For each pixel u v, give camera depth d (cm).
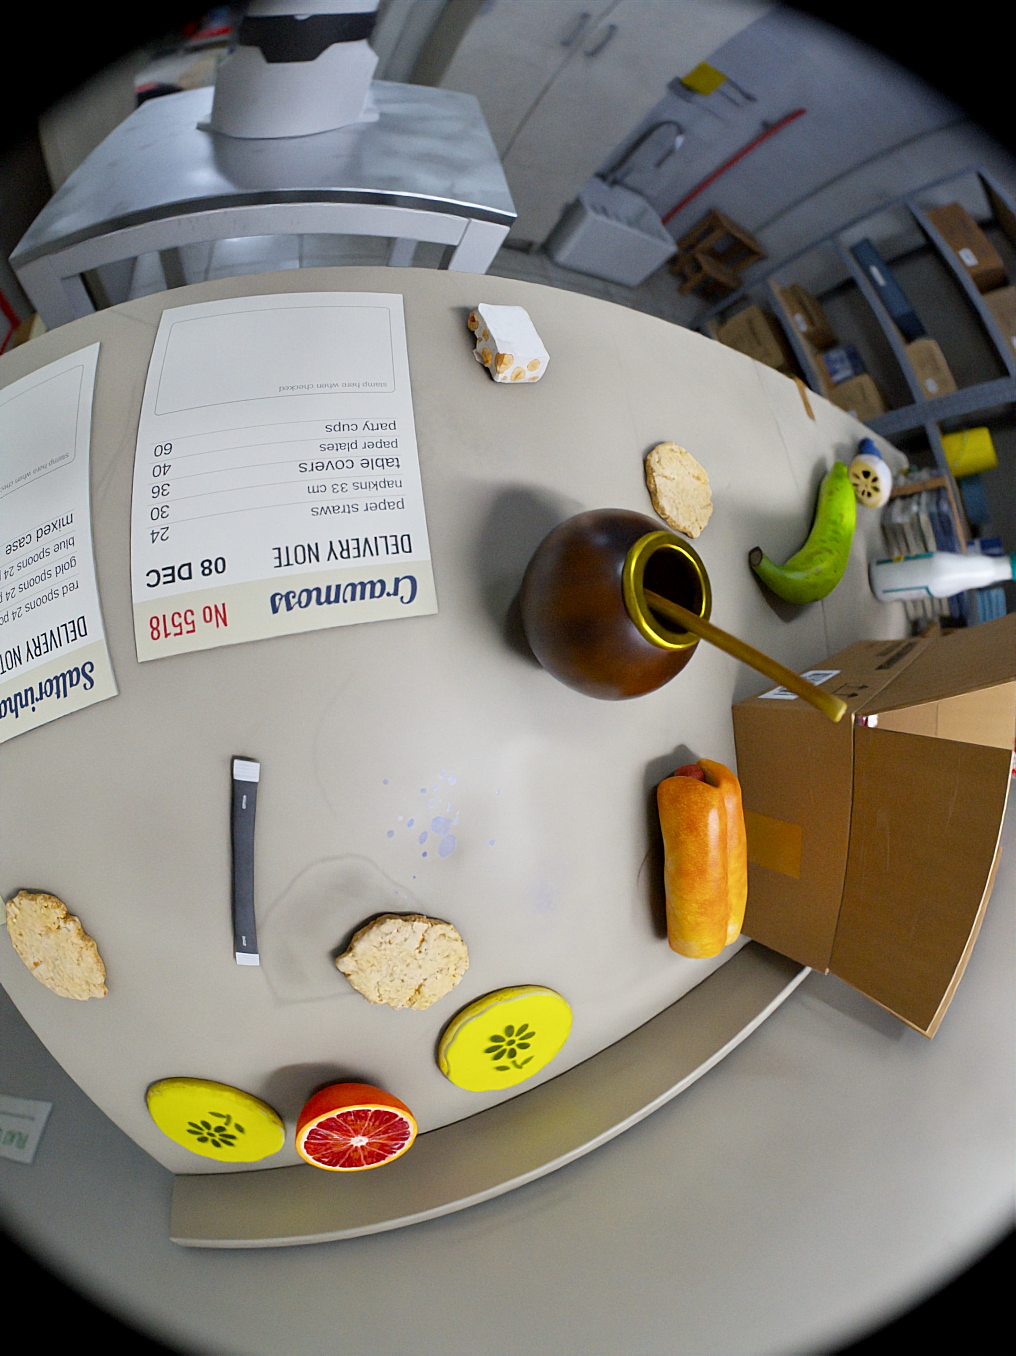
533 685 22.9
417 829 20.5
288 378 16.5
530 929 23.3
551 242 118.3
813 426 38.2
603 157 66.2
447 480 20.6
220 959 16.1
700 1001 28.5
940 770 14.8
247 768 16.7
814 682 29.5
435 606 20.3
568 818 24.0
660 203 112.8
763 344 133.8
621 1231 11.2
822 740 22.9
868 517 44.7
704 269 134.2
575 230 105.1
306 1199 13.2
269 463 16.7
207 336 14.3
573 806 24.1
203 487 15.4
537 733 23.0
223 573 16.2
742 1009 25.9
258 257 79.7
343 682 18.9
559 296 23.2
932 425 82.3
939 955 13.6
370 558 18.9
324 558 18.1
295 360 16.6
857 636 40.9
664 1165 15.6
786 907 27.0
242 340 15.2
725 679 29.4
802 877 25.5
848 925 21.4
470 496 21.1
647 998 28.0
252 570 16.7
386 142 16.0
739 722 29.3
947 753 14.4
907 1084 12.4
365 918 19.4
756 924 30.2
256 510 16.6
